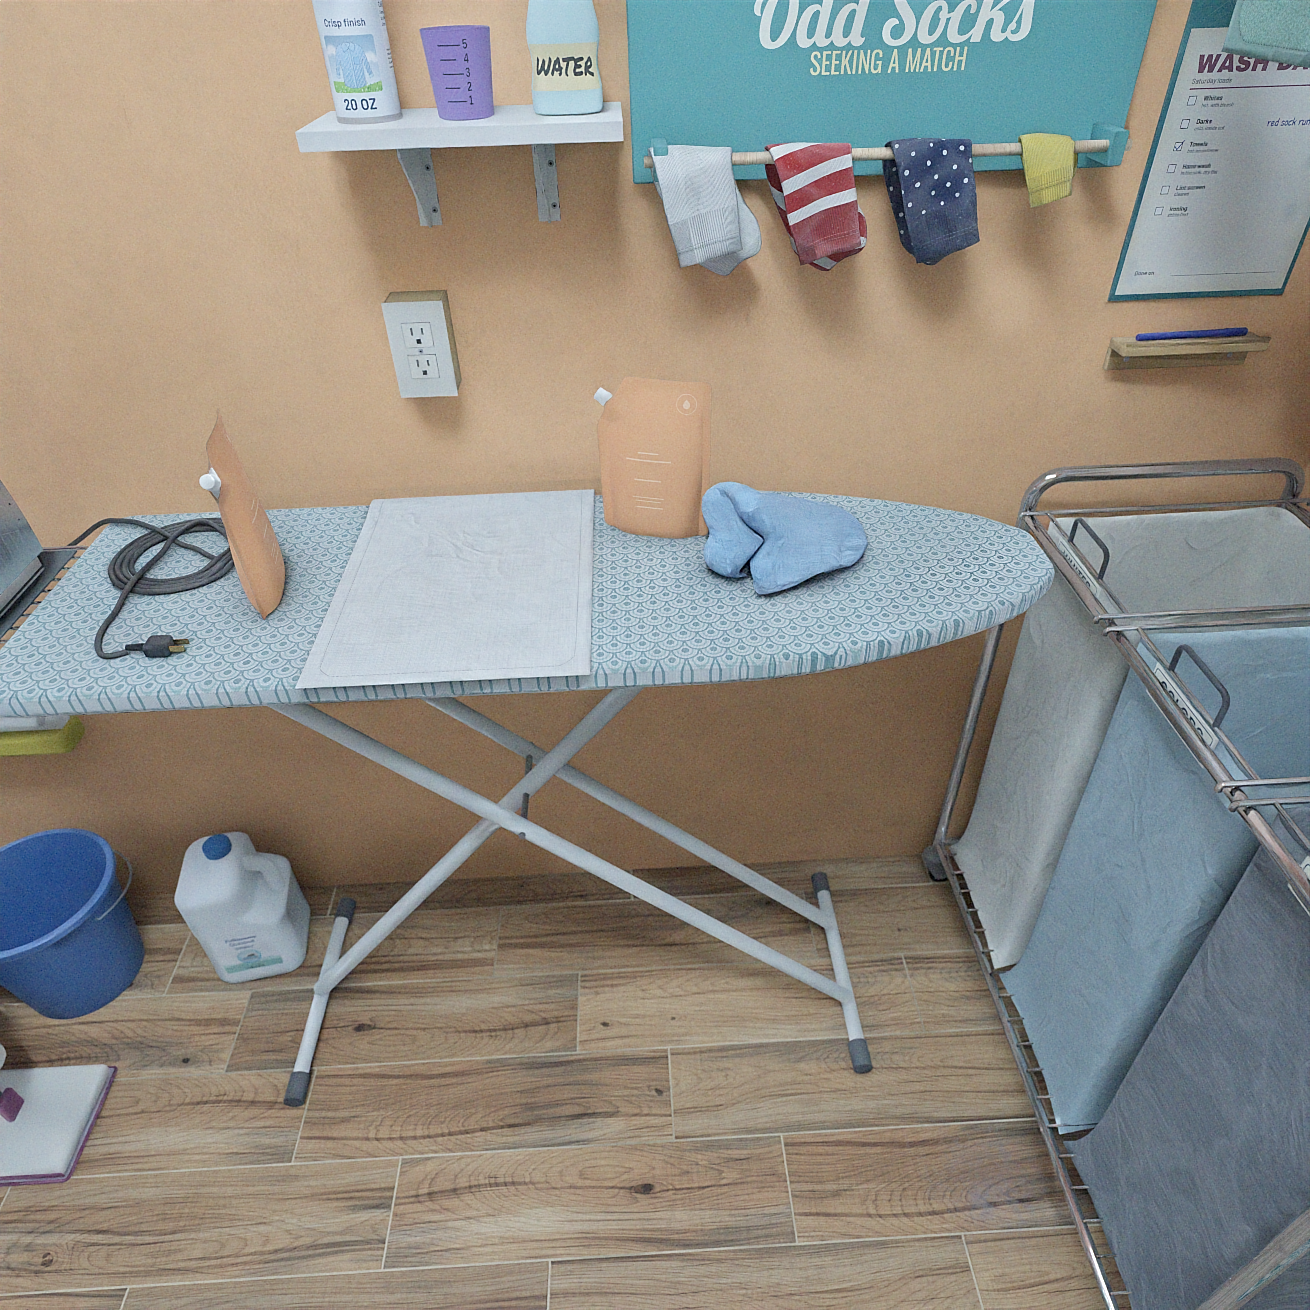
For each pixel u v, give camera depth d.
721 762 1.637
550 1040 1.539
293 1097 1.440
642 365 1.165
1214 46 0.969
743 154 0.959
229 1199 1.353
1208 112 1.009
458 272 1.082
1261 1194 0.870
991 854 1.529
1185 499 1.332
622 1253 1.286
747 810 1.723
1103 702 1.139
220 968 1.601
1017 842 1.415
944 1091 1.455
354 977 1.642
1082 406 1.231
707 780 1.665
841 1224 1.308
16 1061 1.531
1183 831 0.965
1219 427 1.261
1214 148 1.032
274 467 1.230
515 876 1.813
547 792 1.664
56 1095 1.452
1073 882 1.231
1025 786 1.370
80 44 0.924
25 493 1.236
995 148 0.965
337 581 1.055
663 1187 1.352
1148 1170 1.089
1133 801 1.069
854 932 1.692
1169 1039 1.015
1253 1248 0.892
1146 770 1.036
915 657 1.501
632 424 1.037
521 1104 1.455
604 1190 1.351
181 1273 1.278
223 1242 1.308
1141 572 1.306
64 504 1.249
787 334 1.149
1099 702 1.141
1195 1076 0.976
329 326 1.114
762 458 1.257
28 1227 1.330
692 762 1.633
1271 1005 0.844
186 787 1.610
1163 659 0.977
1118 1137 1.152
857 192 1.048
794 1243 1.291
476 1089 1.475
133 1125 1.443
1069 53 0.956
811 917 1.635
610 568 1.063
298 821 1.681
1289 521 1.236
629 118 0.989
